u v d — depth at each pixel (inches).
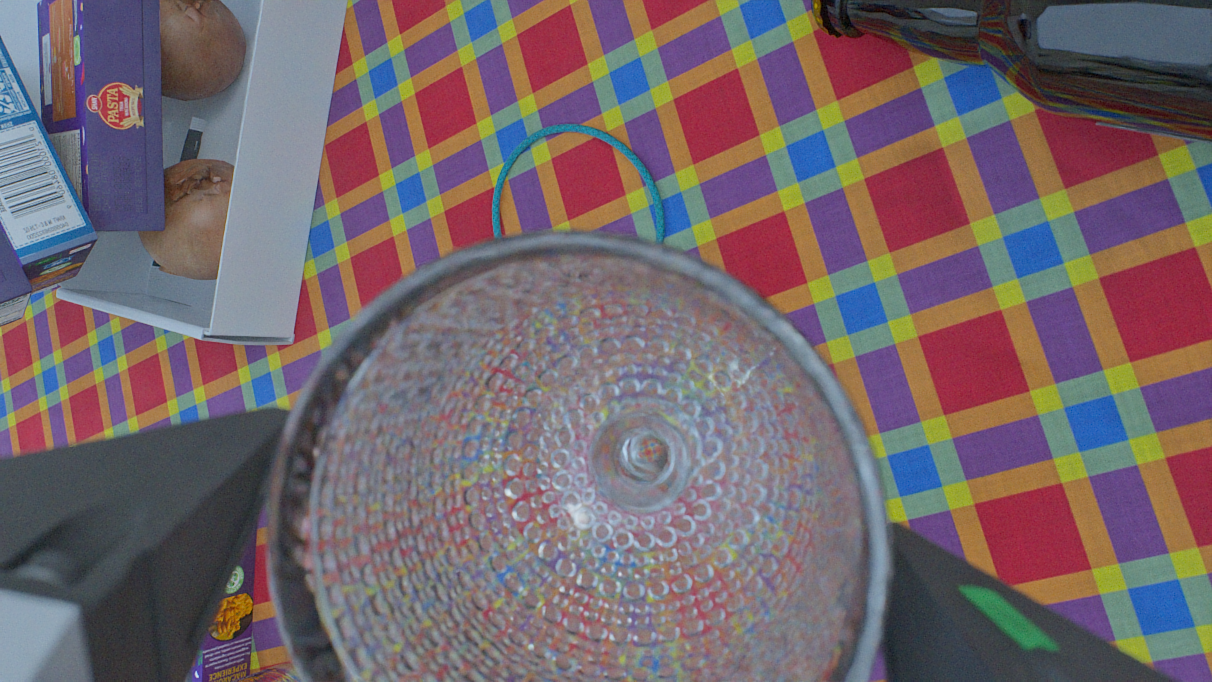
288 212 21.59
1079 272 14.43
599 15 18.70
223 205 20.96
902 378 15.67
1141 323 14.00
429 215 20.60
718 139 17.39
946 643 4.66
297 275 22.19
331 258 21.96
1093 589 14.19
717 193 17.37
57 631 3.09
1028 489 14.68
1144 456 13.92
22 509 3.86
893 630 5.38
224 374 23.61
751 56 17.13
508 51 19.73
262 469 5.32
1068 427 14.43
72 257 19.25
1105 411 14.19
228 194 21.11
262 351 22.97
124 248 24.32
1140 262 14.03
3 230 17.54
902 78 15.82
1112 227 14.23
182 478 4.47
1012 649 4.45
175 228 20.64
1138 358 14.00
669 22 17.95
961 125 15.34
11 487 4.03
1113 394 14.15
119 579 3.51
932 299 15.48
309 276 22.29
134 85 18.74
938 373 15.39
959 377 15.23
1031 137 14.82
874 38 16.06
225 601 22.08
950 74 15.44
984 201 15.13
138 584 3.78
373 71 21.53
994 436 14.95
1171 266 13.83
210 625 4.76
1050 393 14.57
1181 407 13.71
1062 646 4.59
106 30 18.28
